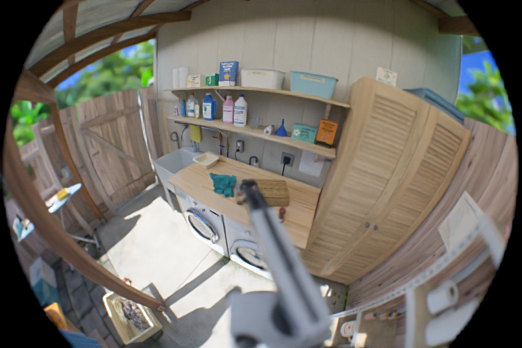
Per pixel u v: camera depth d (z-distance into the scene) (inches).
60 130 23.83
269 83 35.48
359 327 14.06
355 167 27.52
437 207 18.49
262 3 29.47
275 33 34.24
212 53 46.03
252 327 11.40
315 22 27.71
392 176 23.52
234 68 40.15
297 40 32.99
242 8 32.51
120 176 66.18
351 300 36.94
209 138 66.61
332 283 49.01
